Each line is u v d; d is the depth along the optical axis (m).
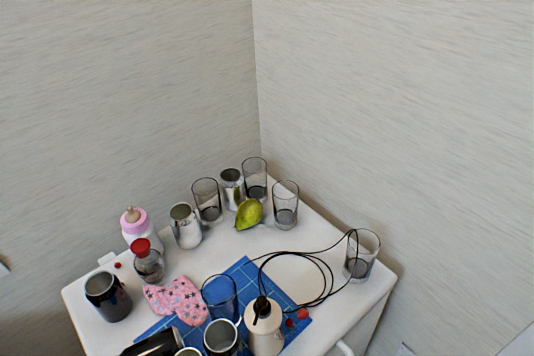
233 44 0.856
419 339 0.938
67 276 0.883
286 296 0.759
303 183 1.031
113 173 0.819
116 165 0.814
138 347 0.629
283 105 0.926
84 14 0.614
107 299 0.669
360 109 0.719
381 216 0.825
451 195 0.641
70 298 0.779
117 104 0.740
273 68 0.884
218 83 0.887
